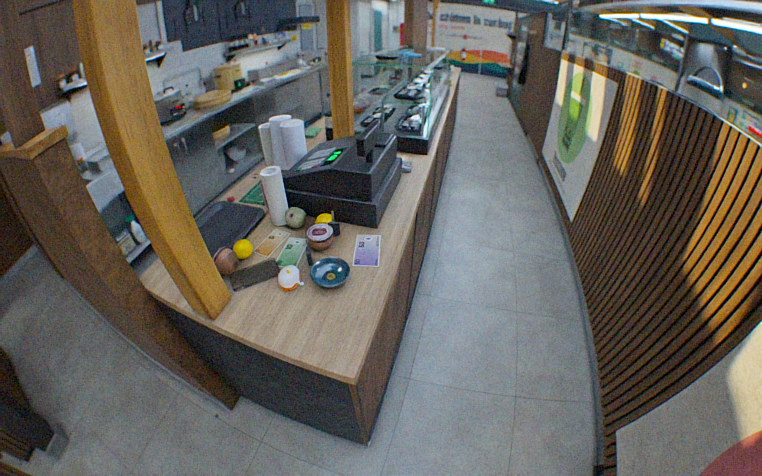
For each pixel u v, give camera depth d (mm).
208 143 2530
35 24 795
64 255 792
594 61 1744
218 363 964
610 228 1492
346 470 1052
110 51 281
